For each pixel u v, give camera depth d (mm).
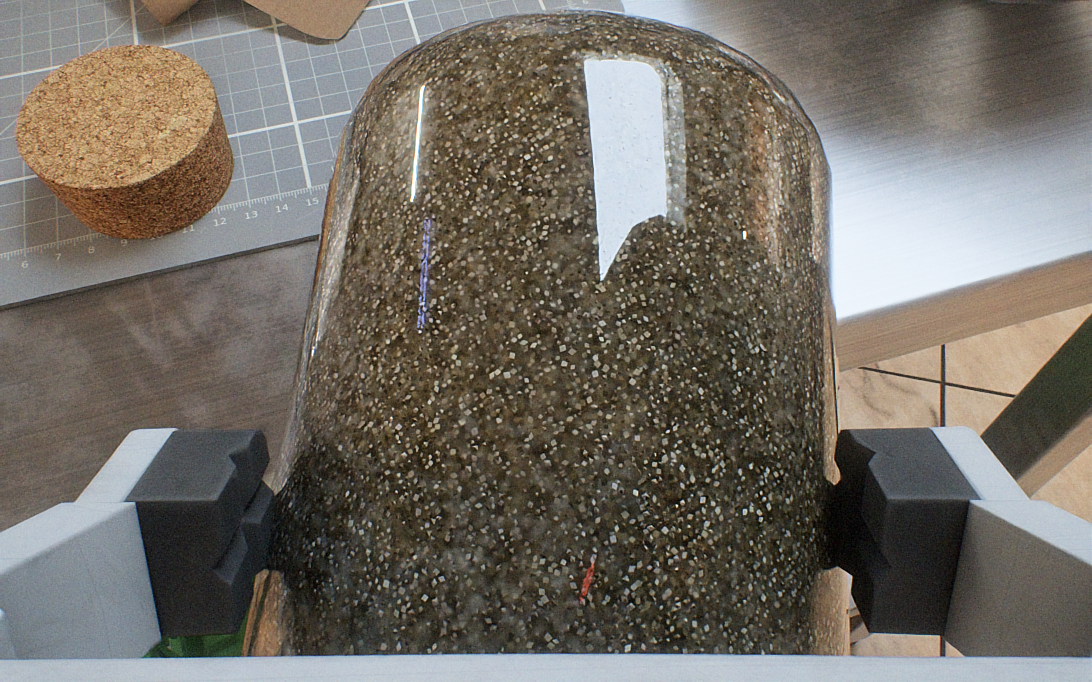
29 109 303
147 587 104
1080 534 94
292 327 299
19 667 68
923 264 310
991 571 99
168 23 359
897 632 107
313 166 329
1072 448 621
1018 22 367
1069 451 626
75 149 294
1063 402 583
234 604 107
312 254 313
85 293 306
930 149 335
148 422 282
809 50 361
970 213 320
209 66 354
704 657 69
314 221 317
